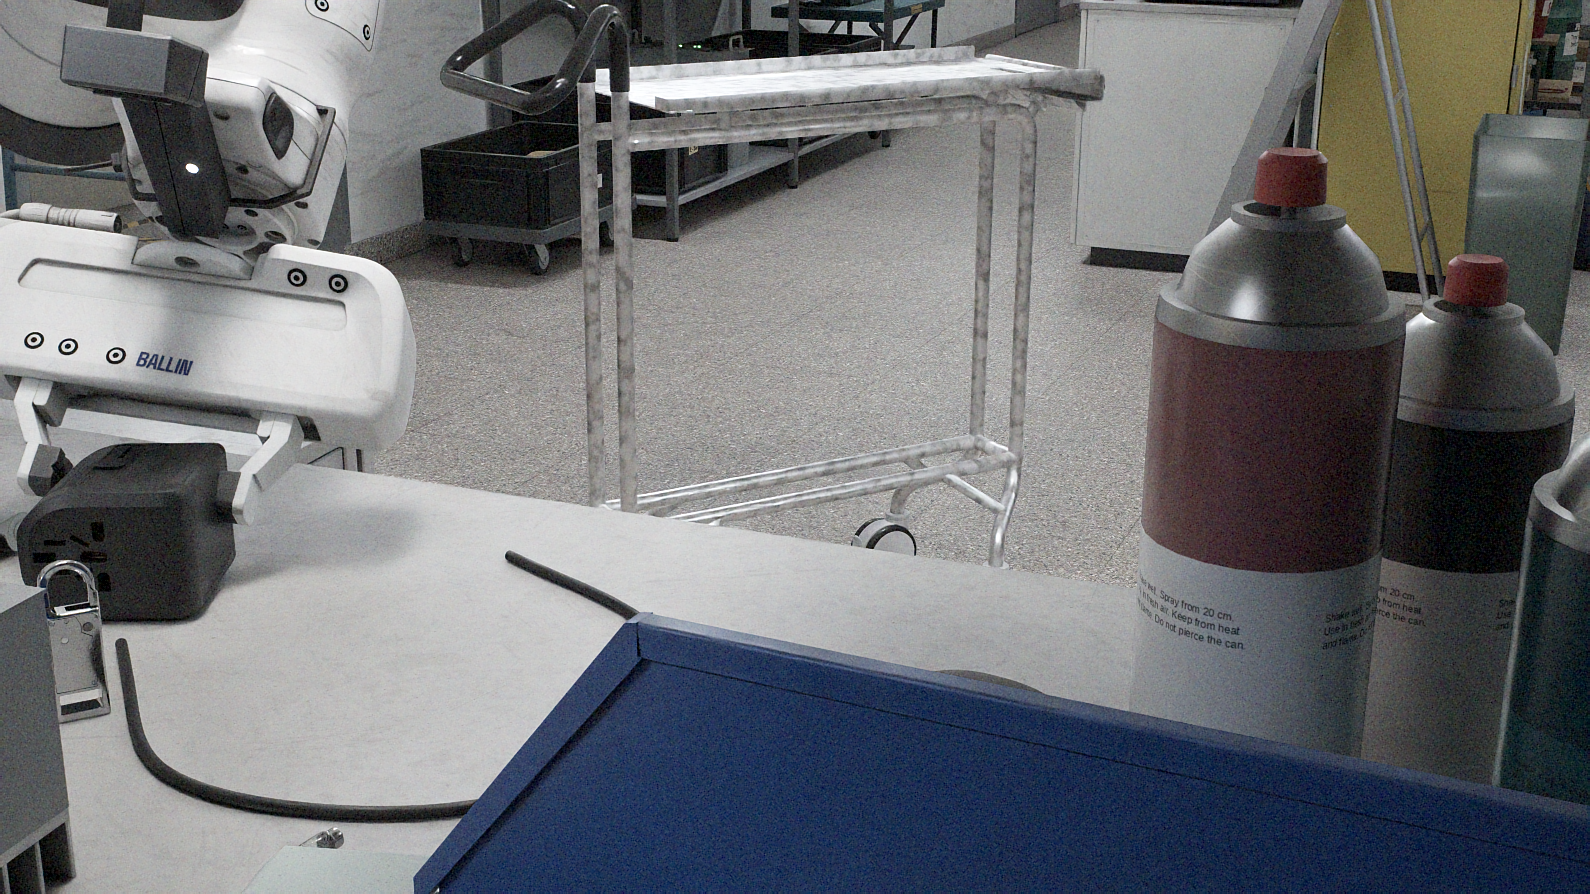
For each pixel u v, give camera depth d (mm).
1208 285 514
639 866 436
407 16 5841
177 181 821
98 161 968
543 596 820
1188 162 5711
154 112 788
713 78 3031
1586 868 341
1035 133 3132
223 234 899
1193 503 523
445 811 637
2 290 844
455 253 5775
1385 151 5514
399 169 5902
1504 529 595
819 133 2928
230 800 644
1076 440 4272
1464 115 5408
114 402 855
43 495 826
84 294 848
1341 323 502
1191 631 532
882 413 4452
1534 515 480
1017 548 3643
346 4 908
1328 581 520
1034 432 4325
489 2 6193
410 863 565
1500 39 5318
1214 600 526
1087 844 383
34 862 585
